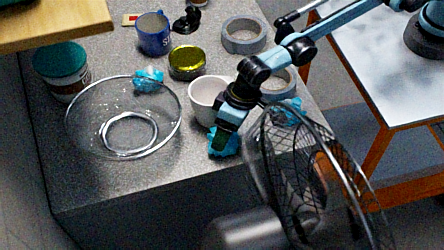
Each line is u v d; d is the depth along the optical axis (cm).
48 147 120.0
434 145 187.4
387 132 128.8
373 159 142.2
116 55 135.4
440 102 130.6
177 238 147.9
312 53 102.9
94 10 71.0
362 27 144.8
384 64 137.4
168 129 118.8
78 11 70.9
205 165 117.3
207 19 142.6
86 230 123.6
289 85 124.3
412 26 138.9
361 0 107.5
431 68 136.7
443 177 191.4
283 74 129.4
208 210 136.3
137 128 122.9
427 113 128.7
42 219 102.2
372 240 63.0
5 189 83.8
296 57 101.1
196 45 137.3
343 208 69.5
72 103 115.4
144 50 134.3
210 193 126.8
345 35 143.2
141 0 146.7
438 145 187.4
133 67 133.2
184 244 154.3
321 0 103.7
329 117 194.3
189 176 115.8
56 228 112.2
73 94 123.4
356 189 75.5
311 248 88.1
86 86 117.8
